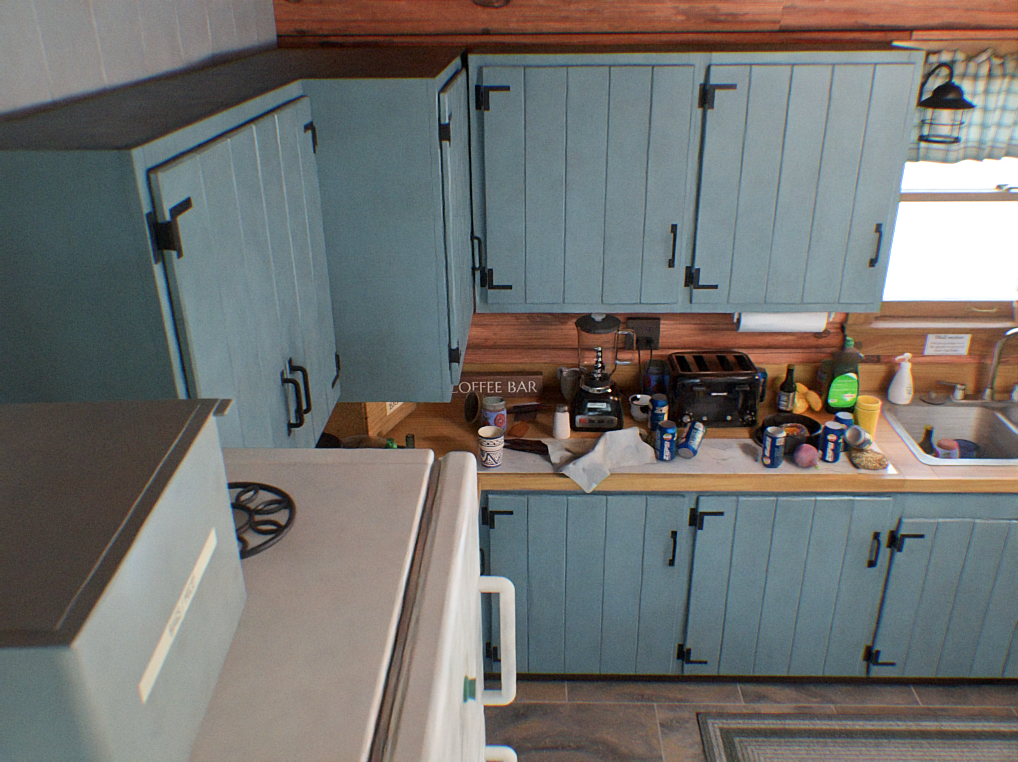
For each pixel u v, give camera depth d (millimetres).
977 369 3124
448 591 945
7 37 1341
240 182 1423
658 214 2604
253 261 1489
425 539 1054
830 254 2643
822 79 2432
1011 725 2909
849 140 2500
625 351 3177
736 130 2496
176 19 1973
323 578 963
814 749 2829
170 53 1937
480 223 2650
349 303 2079
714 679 3105
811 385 3166
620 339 3138
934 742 2850
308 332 1847
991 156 2767
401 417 2956
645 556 2778
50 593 570
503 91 2466
